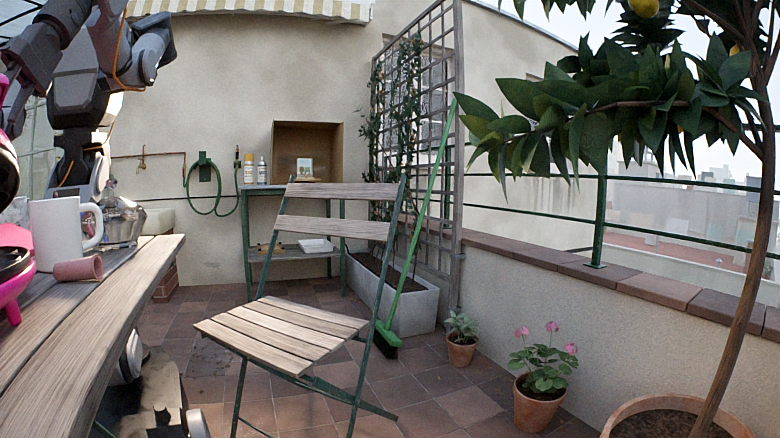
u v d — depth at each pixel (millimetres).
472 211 3284
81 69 454
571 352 818
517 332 921
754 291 267
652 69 278
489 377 1273
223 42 2085
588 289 945
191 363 1227
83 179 562
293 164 2463
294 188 985
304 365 567
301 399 1100
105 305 169
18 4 609
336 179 2403
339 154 2300
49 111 444
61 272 188
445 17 2832
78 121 515
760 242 259
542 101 344
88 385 87
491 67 3139
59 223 215
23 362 78
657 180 764
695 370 557
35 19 159
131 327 166
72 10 203
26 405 54
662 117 288
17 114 187
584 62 500
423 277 2035
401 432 951
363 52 2577
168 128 2036
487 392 1164
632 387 748
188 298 2011
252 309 820
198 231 2265
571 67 538
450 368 1361
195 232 2256
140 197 2019
